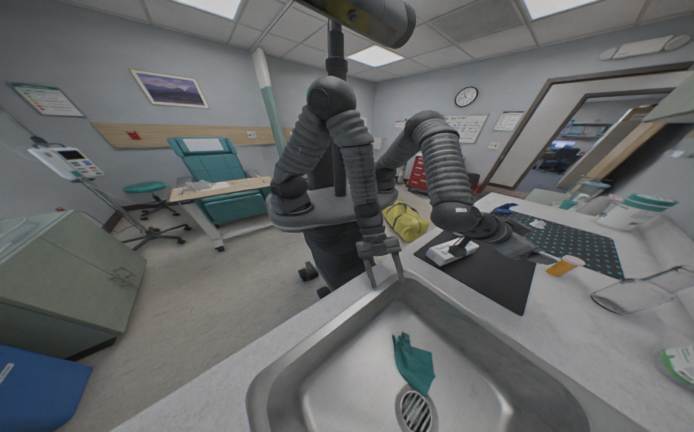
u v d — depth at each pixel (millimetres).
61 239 841
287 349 307
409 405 337
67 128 1641
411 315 499
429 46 1838
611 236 687
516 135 2182
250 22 1515
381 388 357
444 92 2581
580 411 252
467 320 375
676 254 521
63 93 1531
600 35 1519
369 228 419
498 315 376
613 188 1417
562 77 1749
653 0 1120
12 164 1265
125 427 223
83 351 822
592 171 1660
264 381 266
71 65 1491
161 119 1965
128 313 967
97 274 918
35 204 1269
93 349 844
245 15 1420
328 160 700
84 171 1103
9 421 538
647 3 1155
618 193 1265
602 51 1543
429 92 2733
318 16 1401
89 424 658
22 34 1315
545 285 454
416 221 1665
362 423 314
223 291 1195
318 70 2654
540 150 2961
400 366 386
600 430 233
